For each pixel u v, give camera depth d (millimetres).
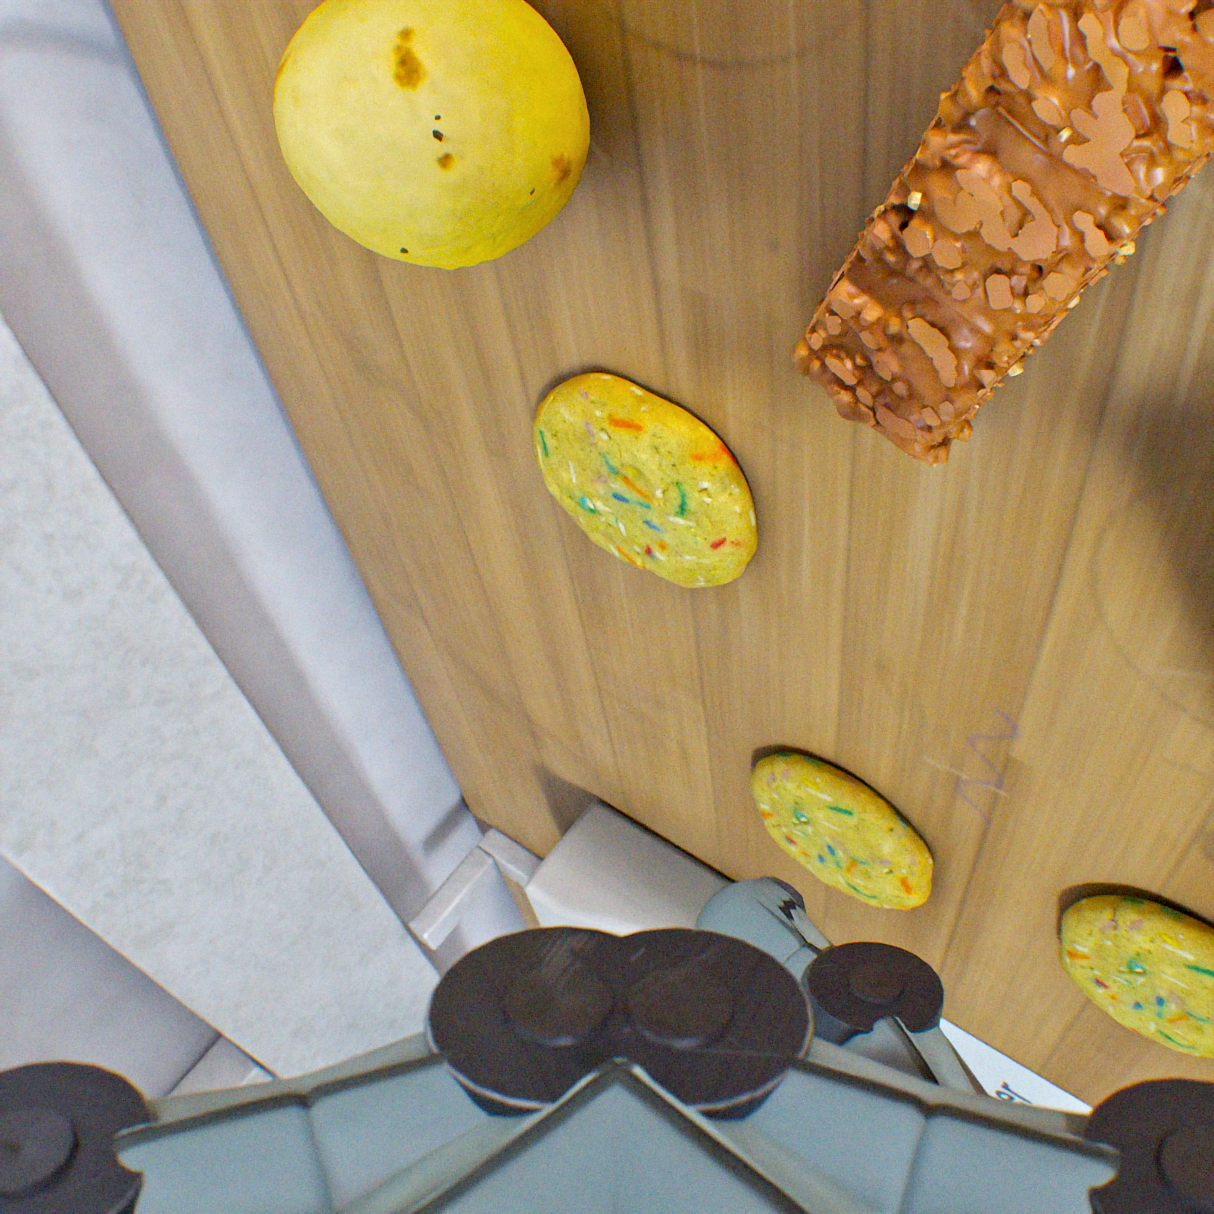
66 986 438
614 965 77
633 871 444
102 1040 469
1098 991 292
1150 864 257
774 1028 71
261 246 318
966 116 140
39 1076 66
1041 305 150
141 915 415
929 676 262
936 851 319
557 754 463
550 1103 65
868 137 171
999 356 165
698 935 80
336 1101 65
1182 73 116
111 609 347
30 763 344
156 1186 60
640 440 251
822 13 160
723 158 192
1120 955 273
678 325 231
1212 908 253
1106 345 170
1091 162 130
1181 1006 270
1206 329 156
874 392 182
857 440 222
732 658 315
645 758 406
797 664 295
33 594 320
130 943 416
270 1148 62
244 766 429
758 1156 63
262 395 399
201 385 375
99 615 344
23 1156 60
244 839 447
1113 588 205
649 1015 72
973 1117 64
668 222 212
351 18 173
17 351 284
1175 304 157
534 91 179
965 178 143
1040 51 124
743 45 173
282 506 431
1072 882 284
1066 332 173
